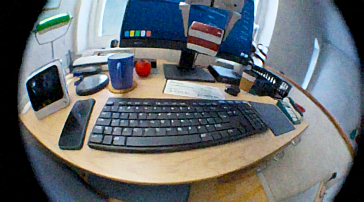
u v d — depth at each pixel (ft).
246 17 1.096
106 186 0.604
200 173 0.417
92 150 0.327
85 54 1.128
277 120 0.960
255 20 2.219
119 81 0.664
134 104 0.665
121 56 0.827
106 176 0.266
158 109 0.665
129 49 1.735
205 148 0.552
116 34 1.862
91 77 0.772
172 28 0.928
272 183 1.670
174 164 0.435
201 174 0.413
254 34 2.533
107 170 0.290
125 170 0.332
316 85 3.639
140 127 0.514
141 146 0.422
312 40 2.070
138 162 0.391
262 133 0.740
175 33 0.965
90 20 1.199
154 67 1.484
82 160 0.249
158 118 0.599
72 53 0.957
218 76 1.458
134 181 0.308
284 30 1.912
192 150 0.526
